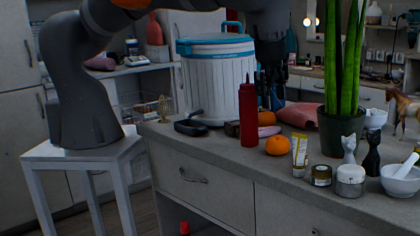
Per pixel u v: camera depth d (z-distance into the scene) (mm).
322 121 1098
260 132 1298
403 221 837
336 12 995
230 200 1242
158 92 3163
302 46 3690
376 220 860
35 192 1451
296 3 3553
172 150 1377
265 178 1063
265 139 1289
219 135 1329
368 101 2913
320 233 1020
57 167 1392
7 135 2310
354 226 933
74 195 2744
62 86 1341
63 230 2649
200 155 1236
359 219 892
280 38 972
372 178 1025
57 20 1246
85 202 2877
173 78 2983
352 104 1117
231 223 1285
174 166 1407
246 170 1106
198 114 1393
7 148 2335
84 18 1171
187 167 1348
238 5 875
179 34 2863
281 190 1036
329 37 1004
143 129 1433
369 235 911
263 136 1305
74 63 1311
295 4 3564
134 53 2889
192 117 1410
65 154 1386
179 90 3032
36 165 1396
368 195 942
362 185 922
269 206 1121
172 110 3114
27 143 2409
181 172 1352
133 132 1584
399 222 834
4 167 2360
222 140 1285
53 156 1372
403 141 1272
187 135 1335
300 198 998
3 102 2231
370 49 3196
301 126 1359
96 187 2840
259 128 1334
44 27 1250
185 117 1454
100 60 2604
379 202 911
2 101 2225
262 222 1170
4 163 2352
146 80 3226
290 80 3348
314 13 3424
